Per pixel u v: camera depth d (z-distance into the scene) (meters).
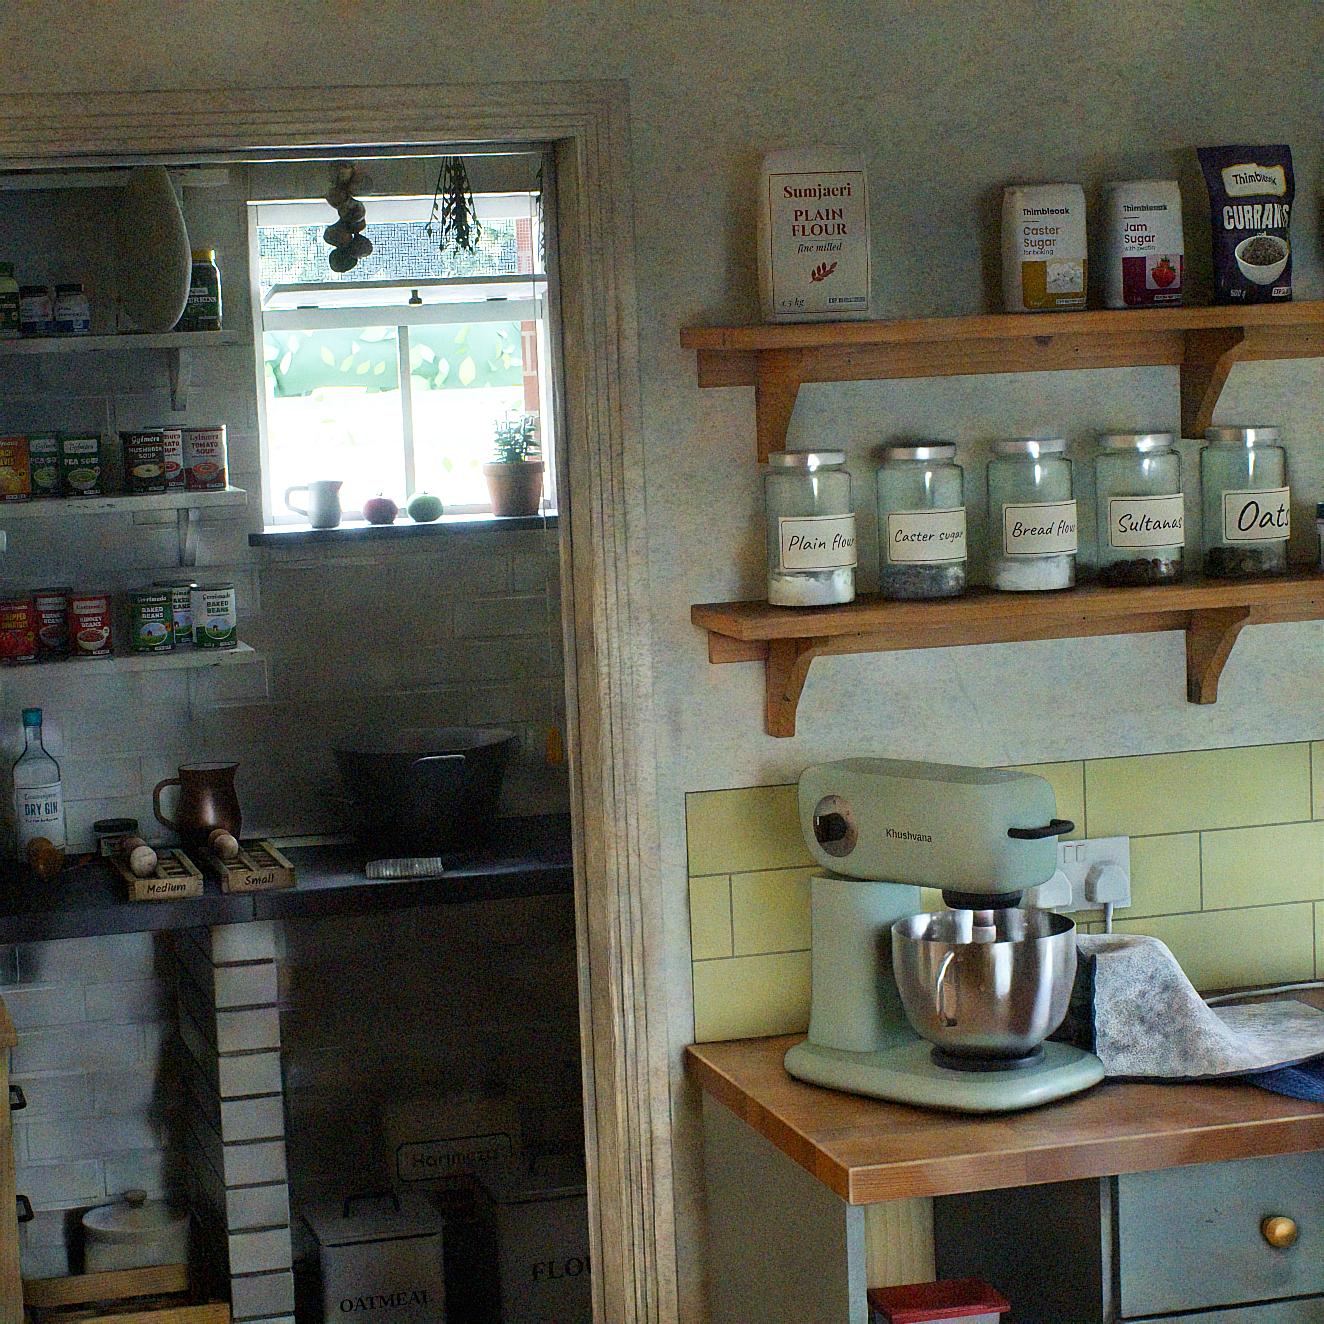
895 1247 4.008
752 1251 3.772
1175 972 3.715
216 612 5.684
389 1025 6.043
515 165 5.951
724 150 3.852
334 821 5.979
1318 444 4.091
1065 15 3.948
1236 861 4.108
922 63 3.907
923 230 3.927
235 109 3.682
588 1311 5.672
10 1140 4.736
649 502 3.869
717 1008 3.945
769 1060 3.849
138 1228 5.702
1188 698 4.071
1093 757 4.051
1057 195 3.839
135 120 3.653
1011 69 3.937
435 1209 5.677
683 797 3.916
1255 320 3.823
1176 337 4.008
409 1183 5.896
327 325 6.053
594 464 3.834
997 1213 3.806
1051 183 3.844
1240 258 3.902
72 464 5.598
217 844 5.572
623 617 3.858
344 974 6.011
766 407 3.850
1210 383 3.953
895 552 3.811
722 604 3.875
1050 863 3.607
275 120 3.698
